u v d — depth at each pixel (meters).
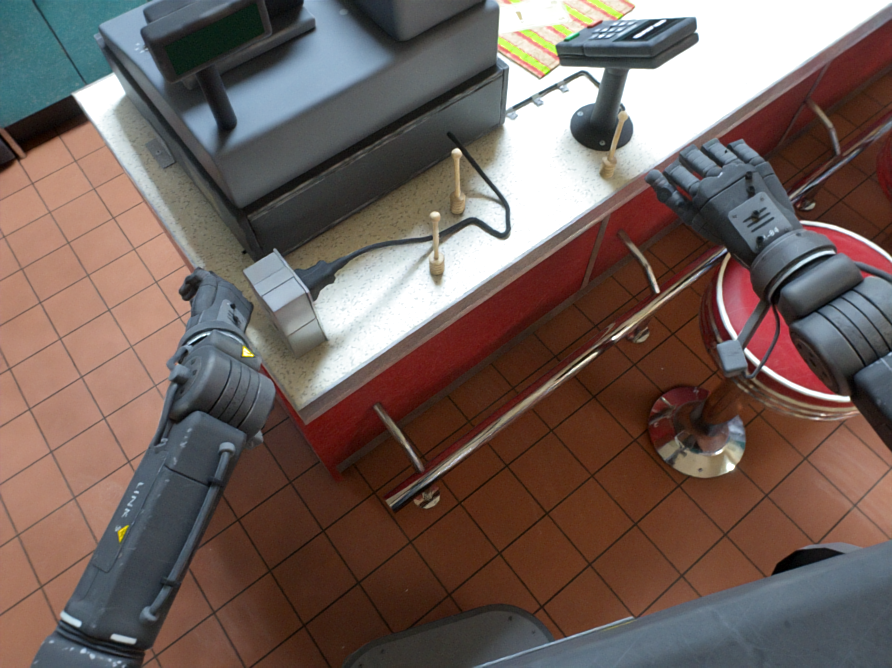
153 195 0.892
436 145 0.869
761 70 0.983
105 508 1.606
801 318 0.474
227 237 0.857
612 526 1.564
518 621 1.243
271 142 0.702
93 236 1.989
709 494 1.595
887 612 0.110
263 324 0.796
